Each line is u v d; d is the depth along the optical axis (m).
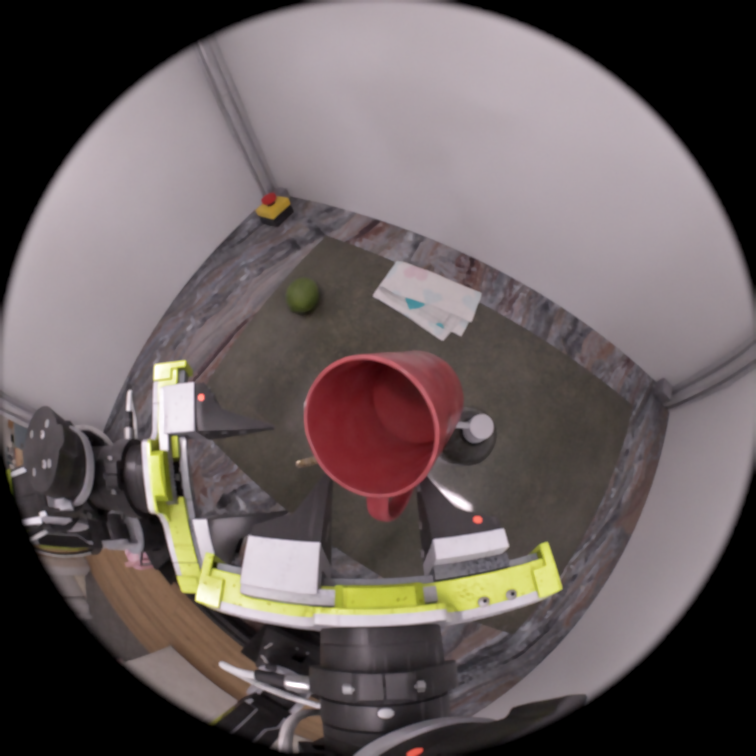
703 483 0.189
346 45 0.179
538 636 0.297
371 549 0.399
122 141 0.196
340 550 0.403
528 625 0.313
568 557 0.347
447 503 0.145
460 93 0.222
